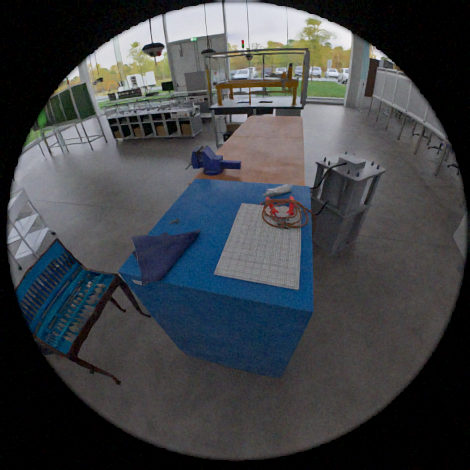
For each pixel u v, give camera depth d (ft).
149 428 3.342
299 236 2.629
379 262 6.170
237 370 4.228
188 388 3.981
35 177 14.673
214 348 3.501
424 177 10.365
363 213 6.041
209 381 4.080
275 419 3.463
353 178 4.783
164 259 2.407
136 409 3.626
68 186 12.198
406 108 13.773
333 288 5.622
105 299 3.668
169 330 3.457
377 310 4.986
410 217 7.748
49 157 18.790
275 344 2.652
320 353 4.360
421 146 14.465
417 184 9.770
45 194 11.726
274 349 2.798
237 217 3.019
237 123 15.006
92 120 34.709
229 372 4.205
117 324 5.138
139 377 4.145
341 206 5.470
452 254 6.060
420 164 11.724
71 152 18.687
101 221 8.832
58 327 3.118
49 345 2.821
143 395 3.858
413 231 7.114
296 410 3.552
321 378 3.961
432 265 5.846
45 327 3.076
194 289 2.142
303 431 3.232
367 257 6.367
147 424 3.404
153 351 4.599
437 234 6.882
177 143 16.759
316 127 18.330
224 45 26.462
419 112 11.920
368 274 5.870
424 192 9.157
